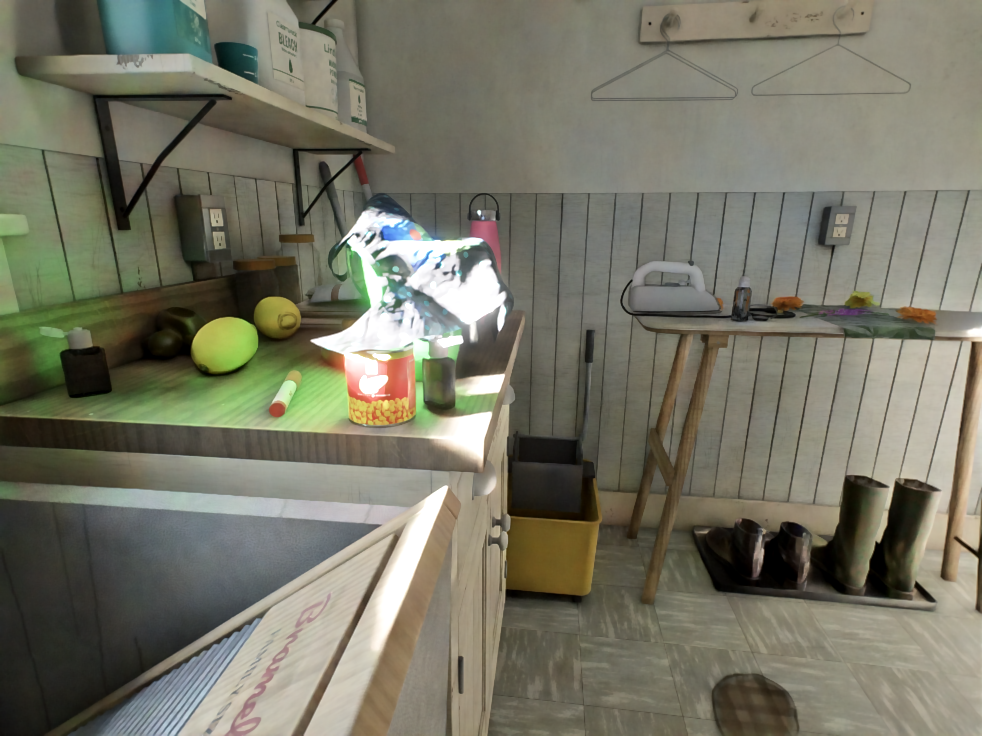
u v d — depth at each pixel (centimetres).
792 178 169.4
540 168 177.6
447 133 178.2
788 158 168.0
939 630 157.1
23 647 57.6
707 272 179.9
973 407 159.7
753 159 169.2
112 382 72.7
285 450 57.4
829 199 169.8
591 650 148.0
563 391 197.1
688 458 154.4
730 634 154.2
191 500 52.7
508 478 198.0
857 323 141.8
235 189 111.4
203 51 74.3
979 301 172.4
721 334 142.8
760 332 141.5
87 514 52.5
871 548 164.5
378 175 184.6
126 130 82.9
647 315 152.4
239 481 59.2
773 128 166.3
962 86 157.9
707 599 168.1
